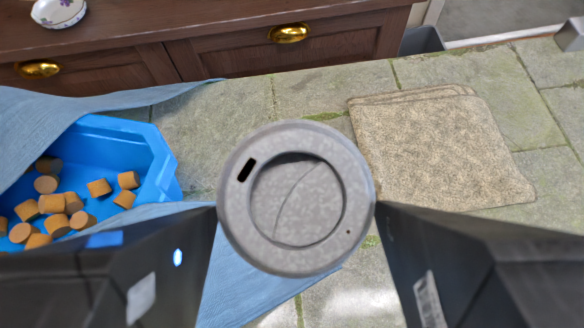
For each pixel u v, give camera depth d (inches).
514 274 2.61
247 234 5.51
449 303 3.44
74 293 2.57
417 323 4.36
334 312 14.99
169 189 15.51
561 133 18.33
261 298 14.56
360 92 20.37
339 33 31.92
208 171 18.54
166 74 33.02
